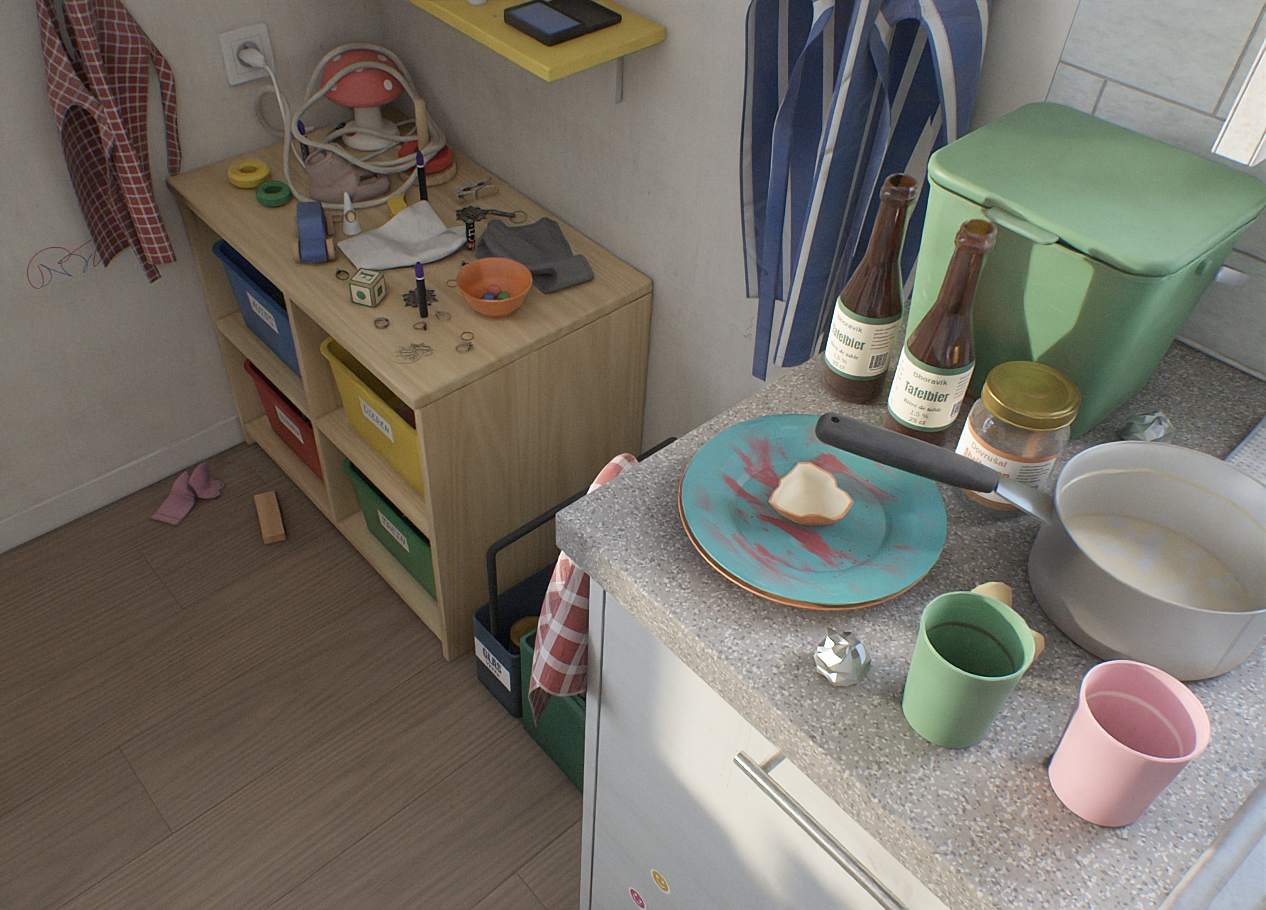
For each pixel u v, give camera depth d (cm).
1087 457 83.8
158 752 175.0
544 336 157.5
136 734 177.3
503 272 162.8
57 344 189.2
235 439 224.9
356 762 174.2
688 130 147.8
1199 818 71.3
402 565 196.2
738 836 98.4
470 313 160.5
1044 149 93.4
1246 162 84.9
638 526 88.1
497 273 162.9
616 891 130.3
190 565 202.7
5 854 163.1
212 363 212.0
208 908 157.5
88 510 210.9
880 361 96.5
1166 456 84.6
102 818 167.1
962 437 89.2
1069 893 67.4
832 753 73.6
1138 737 71.7
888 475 89.9
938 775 72.7
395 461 173.9
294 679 185.2
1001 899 66.9
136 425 208.3
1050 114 97.9
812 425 93.7
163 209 188.6
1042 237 84.8
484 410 157.4
